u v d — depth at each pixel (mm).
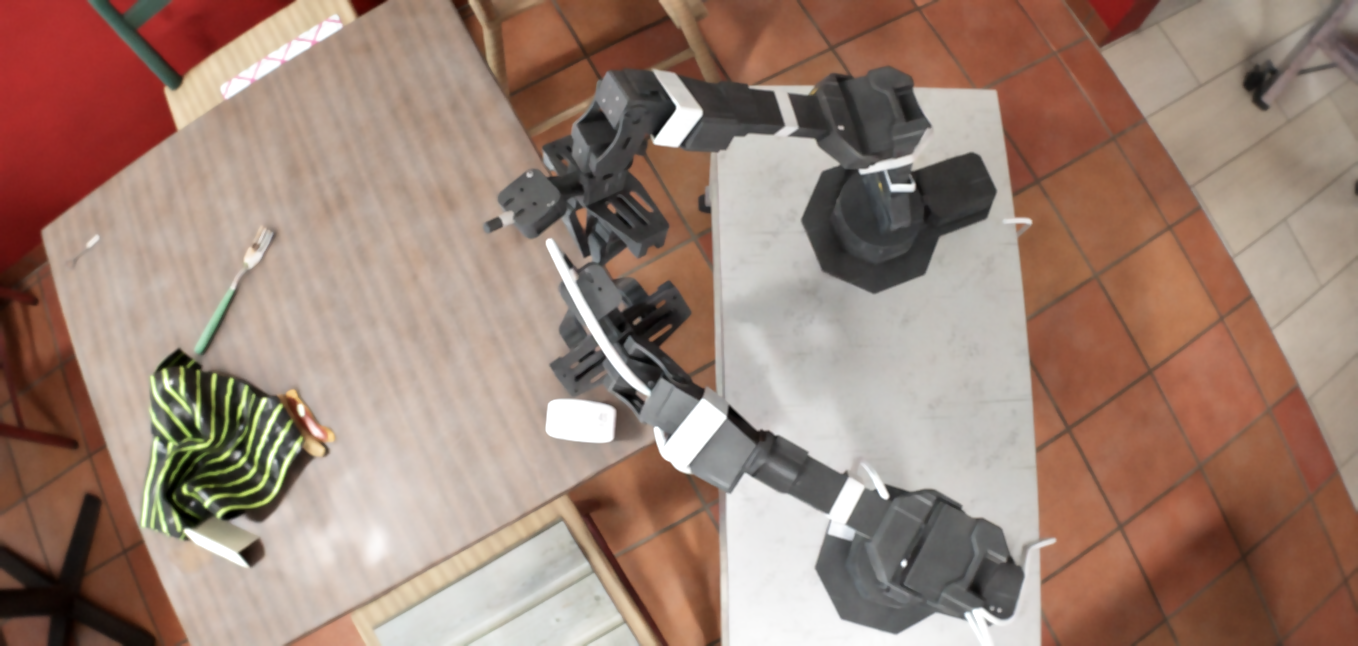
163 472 1045
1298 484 1816
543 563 1376
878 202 1264
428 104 1234
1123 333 1905
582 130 815
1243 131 2009
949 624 1257
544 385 1147
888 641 1254
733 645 1259
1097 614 1774
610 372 886
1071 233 1958
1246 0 2095
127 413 1147
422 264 1184
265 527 1112
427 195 1204
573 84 2051
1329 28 1704
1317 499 1806
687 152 2010
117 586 1818
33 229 1848
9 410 1911
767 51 2061
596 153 812
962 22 2074
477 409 1142
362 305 1174
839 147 936
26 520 1851
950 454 1311
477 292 1174
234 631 1082
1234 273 1930
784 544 1288
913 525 855
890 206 1204
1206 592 1773
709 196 1873
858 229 1300
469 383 1149
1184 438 1852
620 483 1860
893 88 958
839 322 1356
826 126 927
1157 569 1790
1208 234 1951
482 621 1358
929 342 1347
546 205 800
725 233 1388
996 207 1390
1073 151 1999
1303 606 1752
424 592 1371
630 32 2078
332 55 1256
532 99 2045
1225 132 2008
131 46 1421
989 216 1387
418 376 1152
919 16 2078
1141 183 1982
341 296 1177
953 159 1351
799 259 1377
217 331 1170
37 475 1875
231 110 1242
